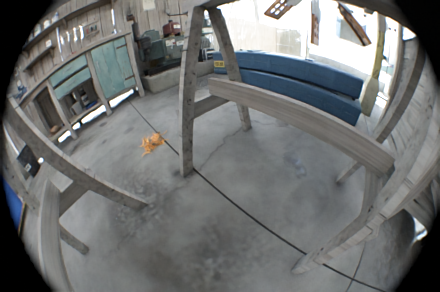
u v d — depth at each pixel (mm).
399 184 68
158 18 1331
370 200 154
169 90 1420
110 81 1014
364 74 2220
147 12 1152
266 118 816
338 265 207
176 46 1362
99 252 261
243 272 270
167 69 1495
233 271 275
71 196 209
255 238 346
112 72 983
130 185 511
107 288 160
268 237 343
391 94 382
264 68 1052
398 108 105
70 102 949
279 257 289
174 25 1195
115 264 247
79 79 716
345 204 358
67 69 534
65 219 309
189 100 397
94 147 758
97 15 638
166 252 317
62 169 166
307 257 231
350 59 2353
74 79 667
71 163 189
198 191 487
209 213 421
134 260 278
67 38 487
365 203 169
